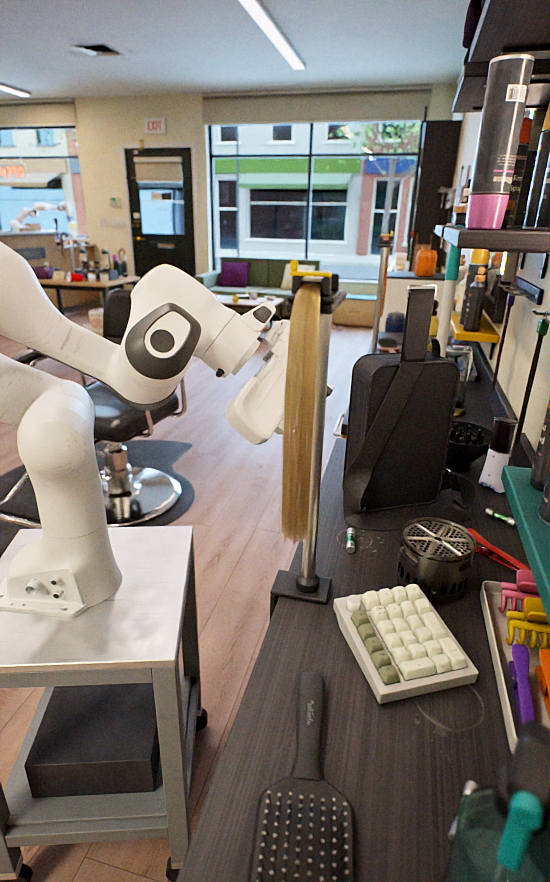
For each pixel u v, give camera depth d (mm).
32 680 833
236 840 423
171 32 4407
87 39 4625
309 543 669
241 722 521
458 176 3726
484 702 548
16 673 824
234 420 743
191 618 1253
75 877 1106
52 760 1013
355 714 532
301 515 527
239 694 1537
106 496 2486
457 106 1210
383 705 543
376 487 883
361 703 544
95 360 764
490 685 569
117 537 1142
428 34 4336
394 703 545
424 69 5343
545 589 474
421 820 439
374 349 1731
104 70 5612
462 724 524
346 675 577
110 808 1028
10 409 840
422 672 552
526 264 1283
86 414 835
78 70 5632
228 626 1792
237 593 1949
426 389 830
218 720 1457
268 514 2472
